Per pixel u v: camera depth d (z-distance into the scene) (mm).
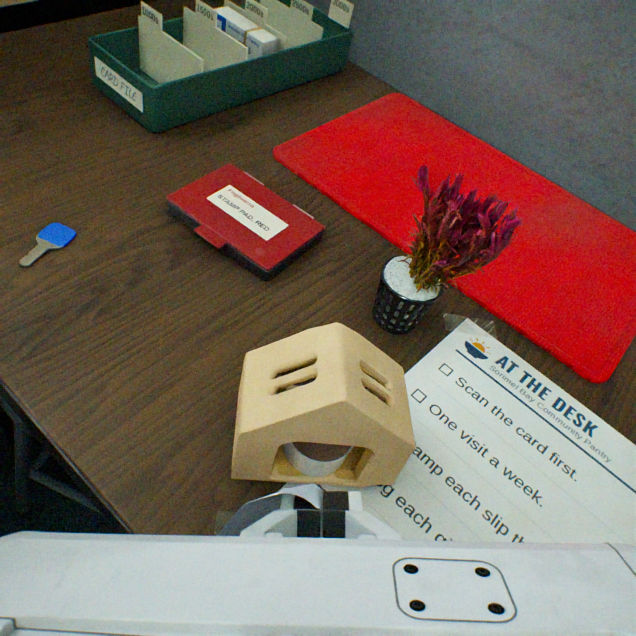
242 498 336
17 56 600
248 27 618
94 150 521
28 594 138
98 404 357
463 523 352
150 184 505
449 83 696
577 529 365
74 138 527
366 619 130
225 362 396
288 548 158
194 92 558
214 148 560
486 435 399
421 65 709
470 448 389
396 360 428
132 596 138
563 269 535
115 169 509
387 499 353
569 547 159
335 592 140
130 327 400
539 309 491
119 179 502
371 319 450
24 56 602
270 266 444
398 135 637
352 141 611
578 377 453
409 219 540
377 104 674
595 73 584
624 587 141
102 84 574
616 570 148
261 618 131
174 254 455
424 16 675
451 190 373
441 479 369
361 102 678
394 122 655
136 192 495
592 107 602
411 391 411
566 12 573
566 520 367
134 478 331
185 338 403
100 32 667
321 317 441
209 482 338
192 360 392
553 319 486
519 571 148
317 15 712
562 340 471
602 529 368
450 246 370
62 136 525
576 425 420
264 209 488
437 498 360
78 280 419
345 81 704
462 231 386
